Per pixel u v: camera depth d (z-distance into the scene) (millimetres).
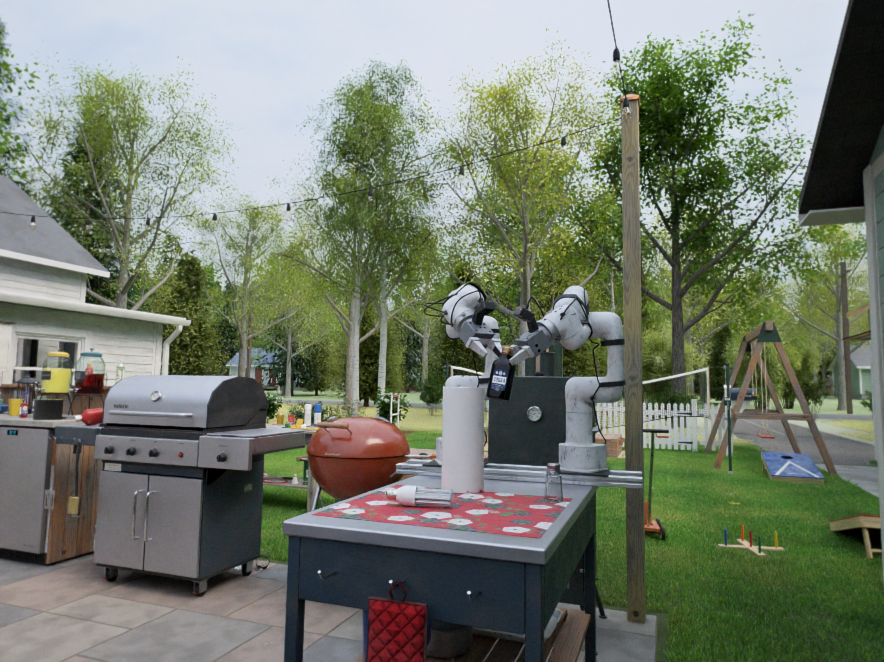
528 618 1072
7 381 6944
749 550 4504
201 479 3321
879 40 2909
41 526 3823
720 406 11265
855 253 27024
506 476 1844
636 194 3281
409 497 1398
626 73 18741
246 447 3182
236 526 3574
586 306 1732
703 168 19447
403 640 1103
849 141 3419
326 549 1221
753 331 10272
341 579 1203
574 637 1663
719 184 19155
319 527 1220
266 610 3159
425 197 18115
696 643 2839
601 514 5672
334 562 1212
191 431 3384
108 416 3600
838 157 3523
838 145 3453
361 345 32777
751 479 7979
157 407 3478
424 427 17044
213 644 2736
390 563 1171
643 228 18499
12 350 7004
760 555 4341
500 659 1521
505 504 1461
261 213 36353
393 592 1163
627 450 3174
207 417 3350
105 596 3322
